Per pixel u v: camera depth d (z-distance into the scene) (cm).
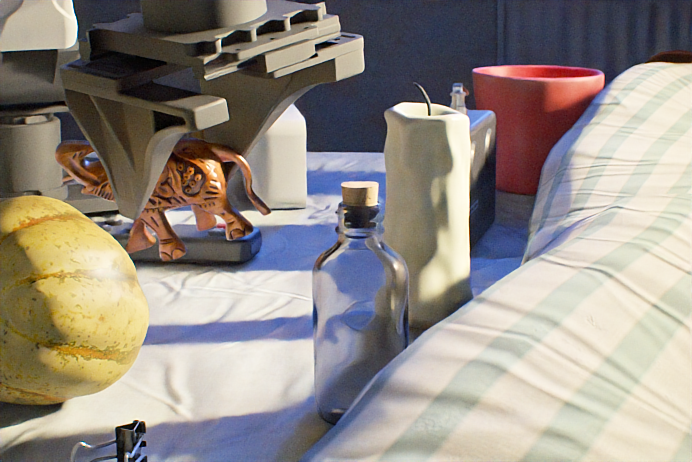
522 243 95.8
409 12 223.7
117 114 66.6
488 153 96.4
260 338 72.9
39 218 59.7
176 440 58.0
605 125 90.5
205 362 68.7
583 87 110.5
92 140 68.6
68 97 67.1
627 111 93.7
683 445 31.5
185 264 90.0
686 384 35.1
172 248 72.8
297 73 67.4
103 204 104.9
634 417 31.7
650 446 30.5
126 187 69.4
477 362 31.6
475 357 32.0
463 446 28.0
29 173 102.2
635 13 211.8
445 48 224.4
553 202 79.4
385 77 226.0
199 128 60.6
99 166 71.4
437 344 32.9
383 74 226.0
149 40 63.1
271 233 99.6
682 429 32.4
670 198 54.7
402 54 225.1
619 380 33.3
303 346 71.4
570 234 49.8
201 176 71.0
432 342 33.0
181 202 71.5
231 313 77.9
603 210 53.7
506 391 30.4
